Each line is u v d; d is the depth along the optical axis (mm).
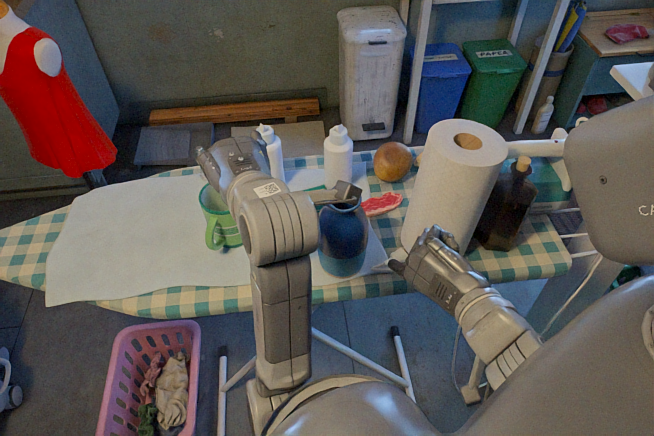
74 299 832
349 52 2086
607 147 193
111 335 1757
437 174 731
